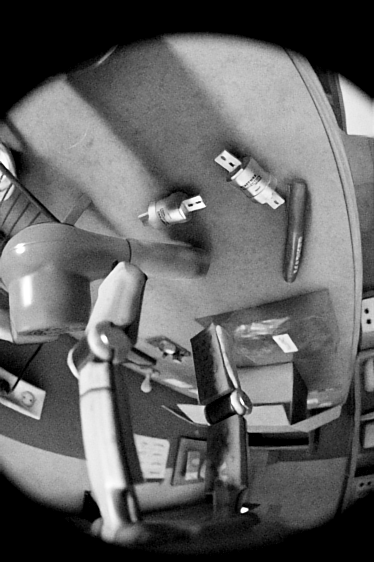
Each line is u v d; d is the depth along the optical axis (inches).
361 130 8.43
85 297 6.45
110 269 7.13
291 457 55.20
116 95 5.16
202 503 34.27
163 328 18.12
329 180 6.70
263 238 9.62
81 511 16.36
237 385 3.56
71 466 18.70
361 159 29.93
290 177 7.06
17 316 5.20
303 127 5.38
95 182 8.26
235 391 3.42
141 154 7.16
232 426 2.99
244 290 12.76
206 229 9.75
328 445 51.28
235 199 8.30
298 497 45.07
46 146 6.66
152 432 31.02
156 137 6.56
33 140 6.30
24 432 15.79
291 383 19.25
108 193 8.71
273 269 11.06
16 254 4.99
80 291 6.25
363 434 37.76
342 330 14.71
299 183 6.67
